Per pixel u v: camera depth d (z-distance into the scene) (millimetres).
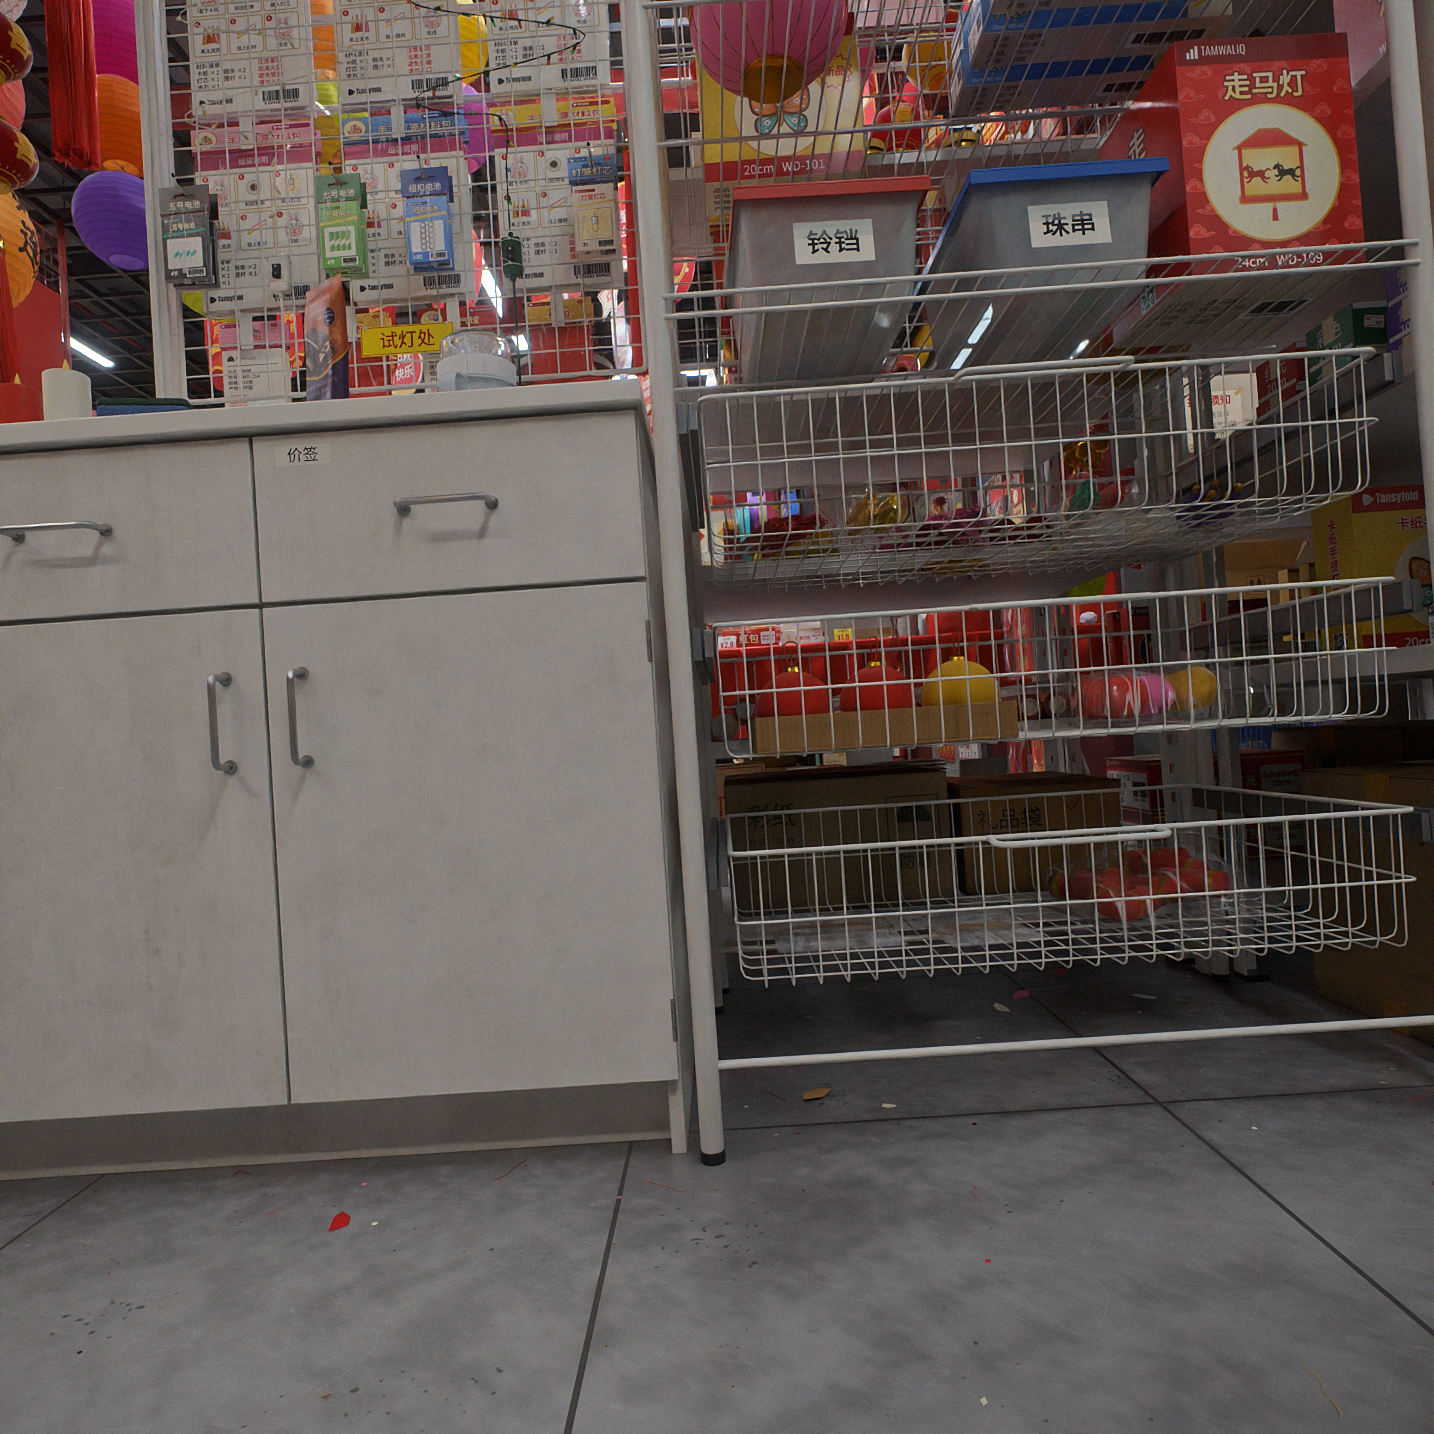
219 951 1027
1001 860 1773
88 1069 1027
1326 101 1078
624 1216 905
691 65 1930
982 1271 775
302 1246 889
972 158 1652
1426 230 1007
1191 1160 940
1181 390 1548
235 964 1027
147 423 1026
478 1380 683
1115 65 1230
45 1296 833
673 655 1011
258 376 1661
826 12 1153
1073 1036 1321
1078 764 2246
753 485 2232
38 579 1038
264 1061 1025
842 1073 1240
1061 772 2069
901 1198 903
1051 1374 649
